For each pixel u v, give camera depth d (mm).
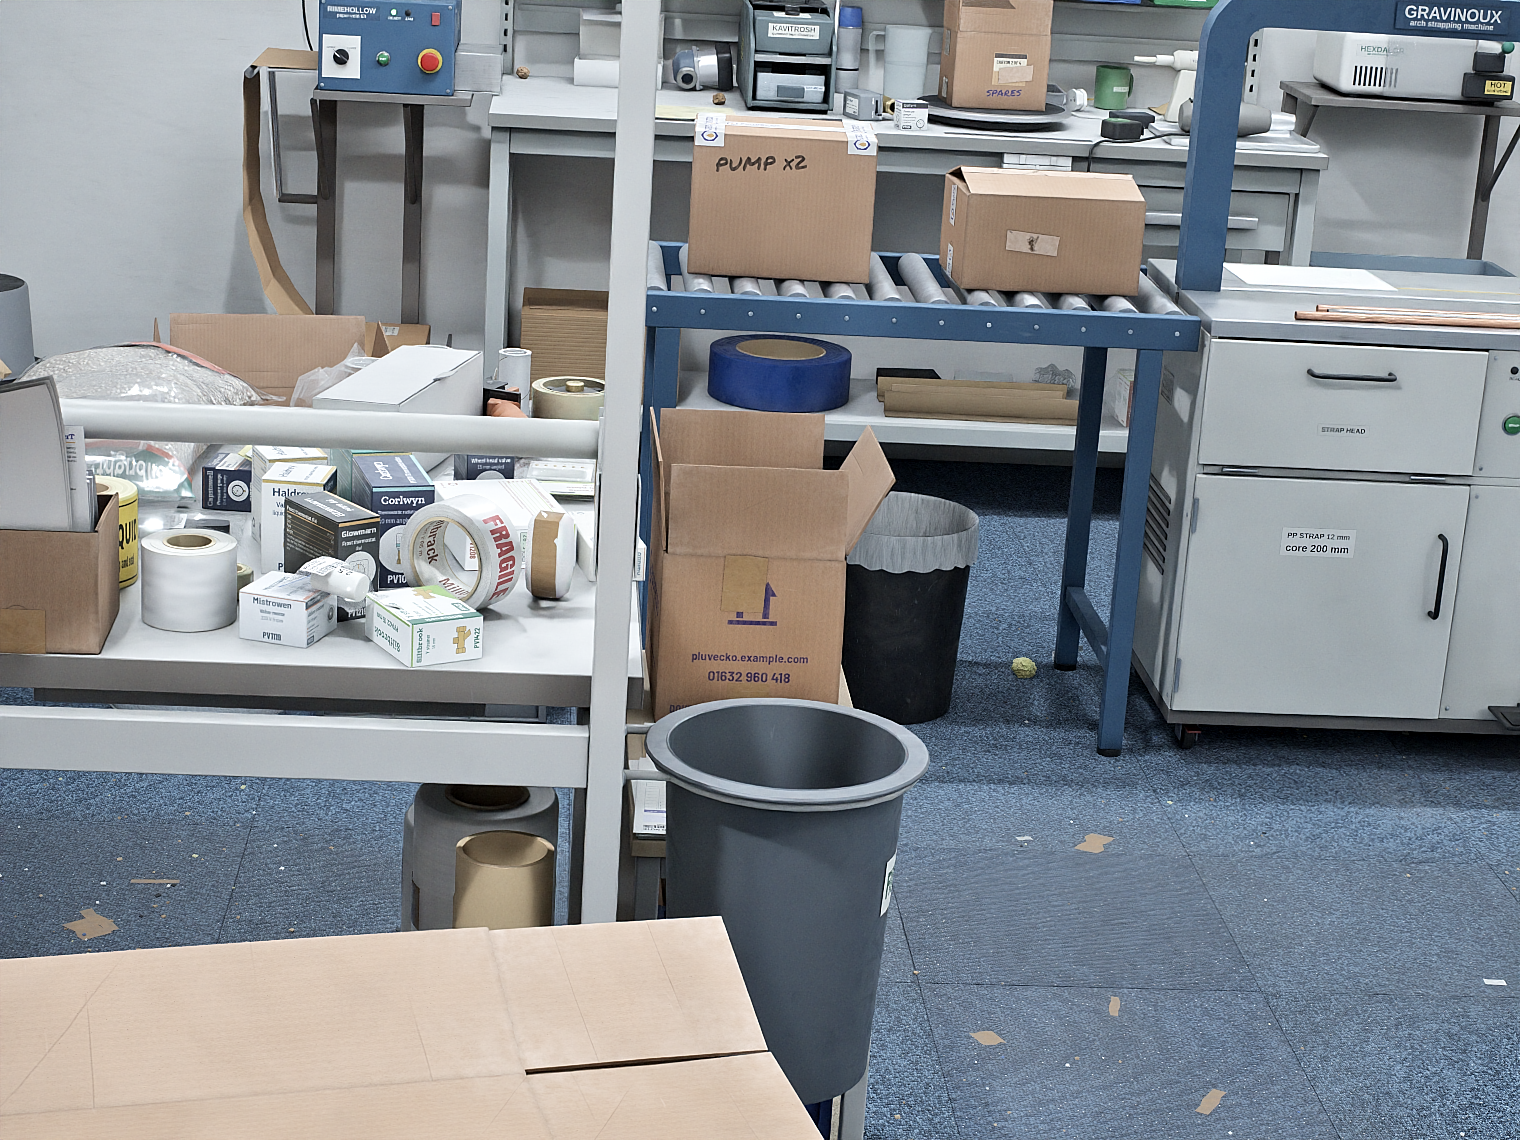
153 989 2030
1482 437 4696
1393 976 4029
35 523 2318
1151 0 6253
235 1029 2011
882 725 2653
